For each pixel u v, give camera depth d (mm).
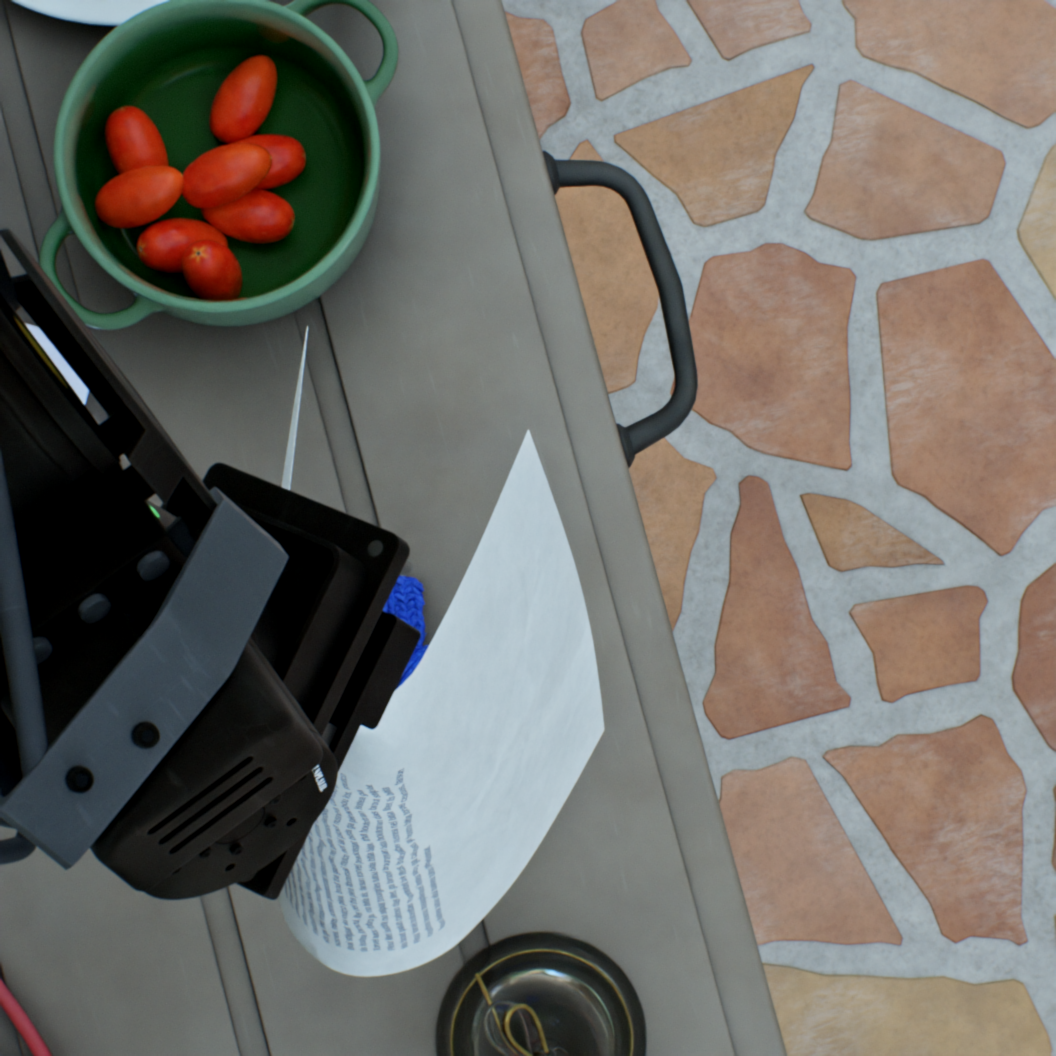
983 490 1764
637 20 1792
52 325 655
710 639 1755
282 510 775
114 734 614
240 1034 1178
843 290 1776
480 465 1199
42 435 601
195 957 1178
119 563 633
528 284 1208
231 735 619
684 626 1756
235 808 637
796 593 1757
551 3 1794
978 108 1790
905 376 1771
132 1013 1175
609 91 1787
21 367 593
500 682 888
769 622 1755
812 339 1773
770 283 1776
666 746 1191
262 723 620
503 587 869
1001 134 1788
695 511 1762
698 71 1790
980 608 1757
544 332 1208
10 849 736
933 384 1771
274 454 1198
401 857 908
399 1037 1175
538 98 1786
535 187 1214
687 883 1183
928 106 1789
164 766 620
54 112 1212
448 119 1213
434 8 1218
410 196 1210
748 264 1777
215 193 1166
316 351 1206
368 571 758
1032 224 1781
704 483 1764
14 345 592
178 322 1204
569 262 1211
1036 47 1793
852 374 1772
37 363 593
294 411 936
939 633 1756
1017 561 1762
